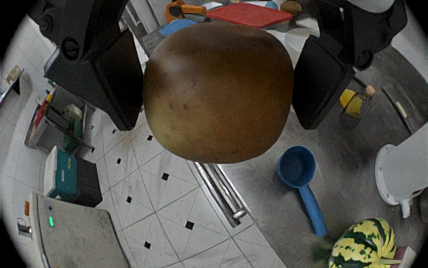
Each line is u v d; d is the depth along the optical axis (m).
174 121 0.053
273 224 0.191
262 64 0.051
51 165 0.778
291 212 0.193
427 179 0.054
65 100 1.522
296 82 0.071
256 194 0.216
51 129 1.261
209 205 1.046
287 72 0.059
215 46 0.050
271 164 0.231
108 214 1.119
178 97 0.050
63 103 1.522
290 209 0.195
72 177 0.973
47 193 0.663
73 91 0.959
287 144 0.239
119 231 1.044
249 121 0.053
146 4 0.539
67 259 0.384
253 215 0.203
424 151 0.064
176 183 1.164
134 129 1.510
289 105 0.065
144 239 0.990
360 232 0.104
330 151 0.217
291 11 0.415
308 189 0.180
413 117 0.175
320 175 0.205
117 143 1.483
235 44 0.052
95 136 1.642
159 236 0.990
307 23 0.408
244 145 0.058
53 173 0.744
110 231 0.970
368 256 0.072
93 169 1.339
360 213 0.158
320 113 0.057
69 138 1.420
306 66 0.060
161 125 0.057
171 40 0.054
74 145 1.316
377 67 0.272
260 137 0.059
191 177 1.164
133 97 0.062
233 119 0.051
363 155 0.196
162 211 1.080
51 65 0.604
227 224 0.963
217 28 0.060
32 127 0.855
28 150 0.734
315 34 0.373
